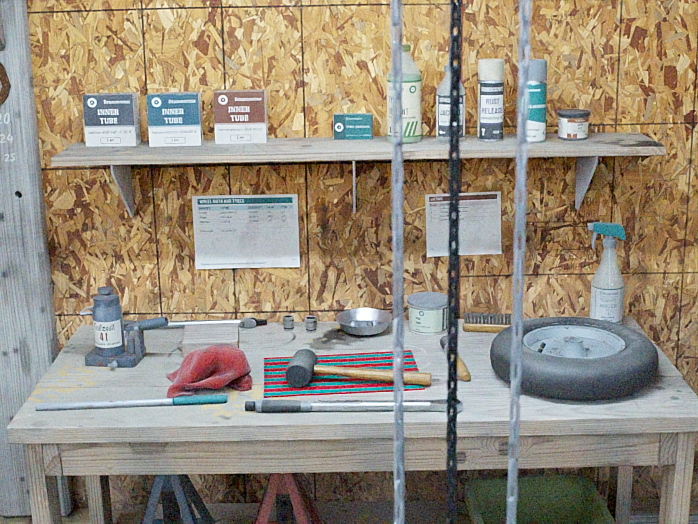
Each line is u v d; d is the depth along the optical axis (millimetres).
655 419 2189
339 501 3002
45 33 2651
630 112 2707
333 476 2981
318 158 2495
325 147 2556
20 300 2776
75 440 2198
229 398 2328
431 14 2641
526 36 944
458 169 1025
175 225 2785
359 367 2487
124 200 2666
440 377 2427
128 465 2242
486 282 2829
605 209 2776
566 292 2837
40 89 2688
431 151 2491
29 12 2636
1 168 2681
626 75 2682
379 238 2796
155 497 2580
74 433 2194
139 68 2675
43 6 2633
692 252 2808
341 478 2983
